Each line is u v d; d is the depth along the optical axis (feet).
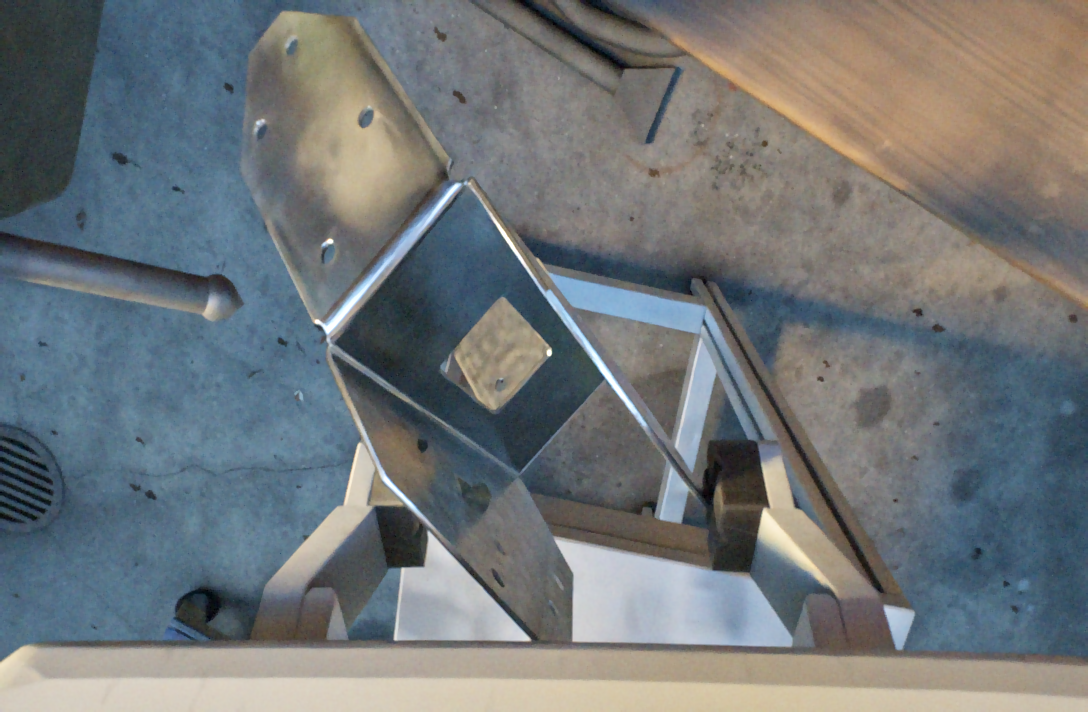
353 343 0.523
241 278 4.127
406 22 3.719
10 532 4.628
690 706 0.388
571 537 1.855
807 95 1.048
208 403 4.358
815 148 3.895
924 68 1.038
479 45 3.749
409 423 0.557
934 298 4.139
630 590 1.885
